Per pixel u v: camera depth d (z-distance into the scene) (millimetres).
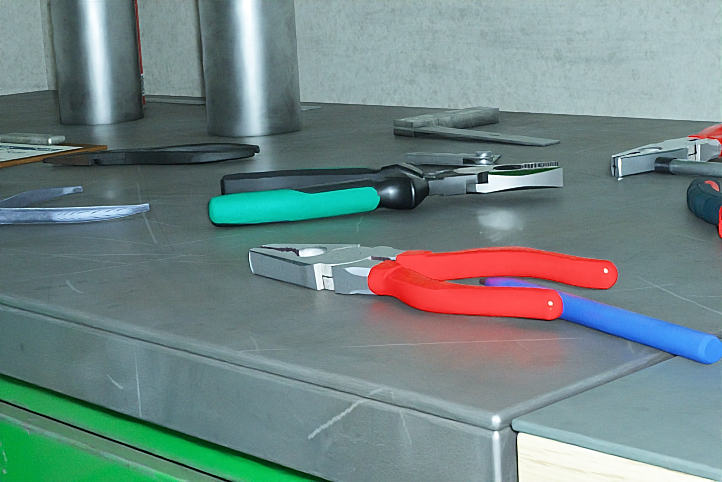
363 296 605
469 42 1295
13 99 1701
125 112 1368
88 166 1065
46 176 1025
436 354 511
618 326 513
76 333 611
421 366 497
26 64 1796
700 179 763
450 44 1312
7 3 1770
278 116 1198
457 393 464
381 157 1023
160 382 571
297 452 515
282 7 1189
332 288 617
